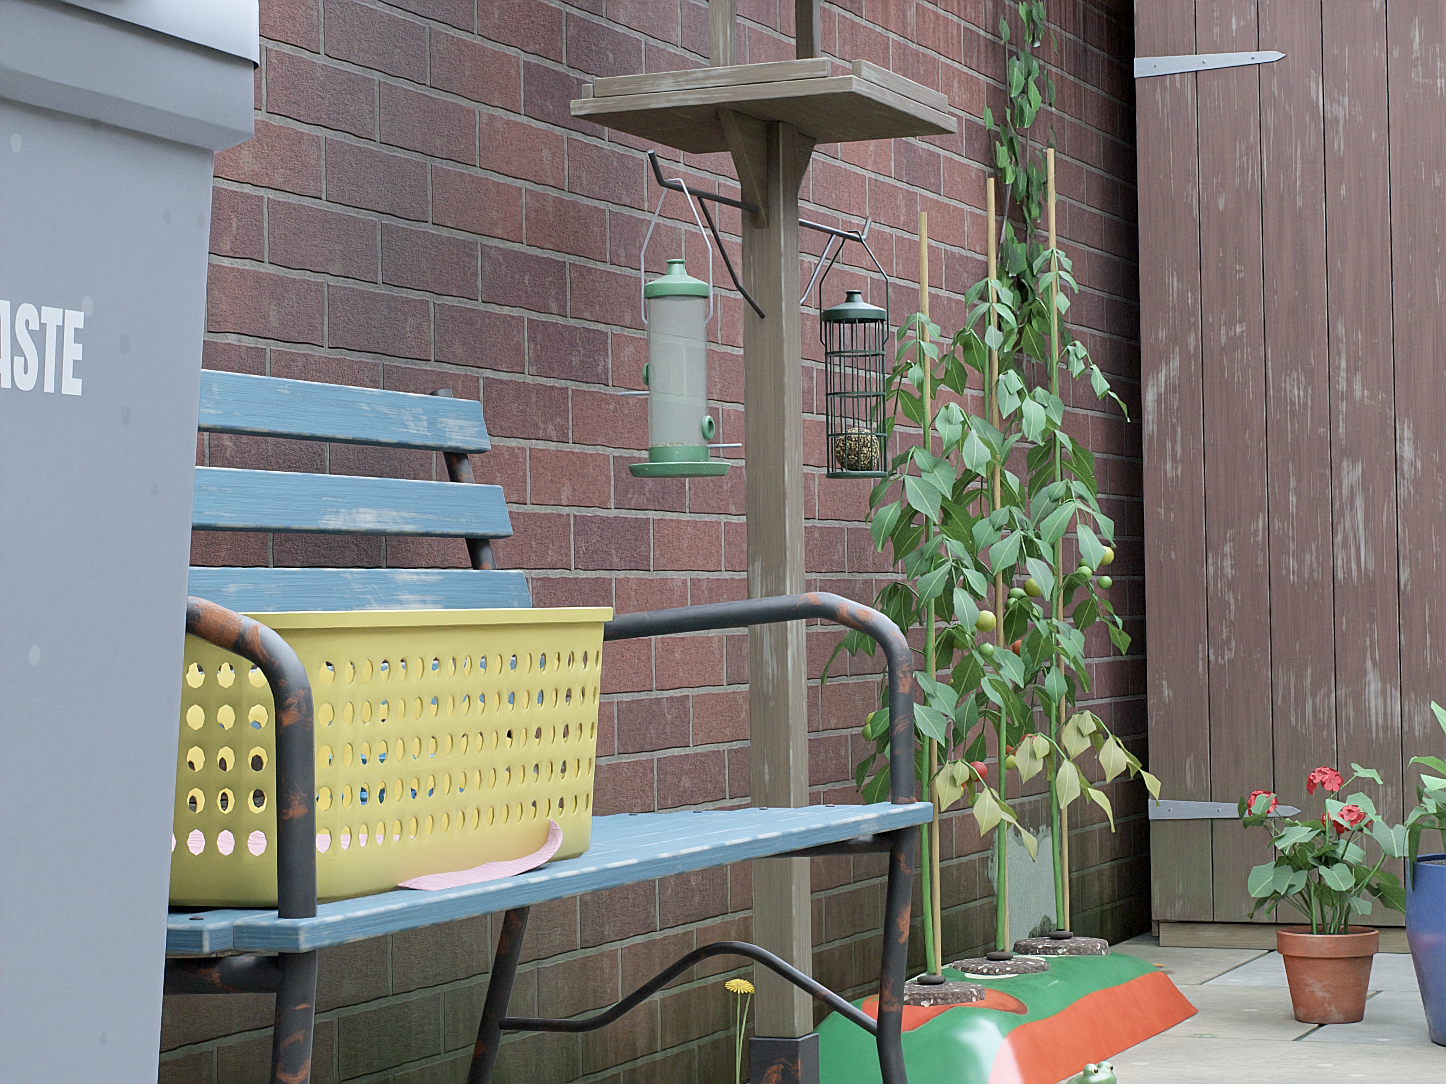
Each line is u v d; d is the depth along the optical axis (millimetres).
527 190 3610
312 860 2016
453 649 2270
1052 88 5363
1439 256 5461
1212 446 5618
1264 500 5579
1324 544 5535
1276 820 5564
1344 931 4639
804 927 3553
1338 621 5524
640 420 3881
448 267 3429
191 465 1839
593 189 3772
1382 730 5491
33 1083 1708
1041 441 4481
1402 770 5484
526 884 2273
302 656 2102
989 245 4453
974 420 4416
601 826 2974
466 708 2587
